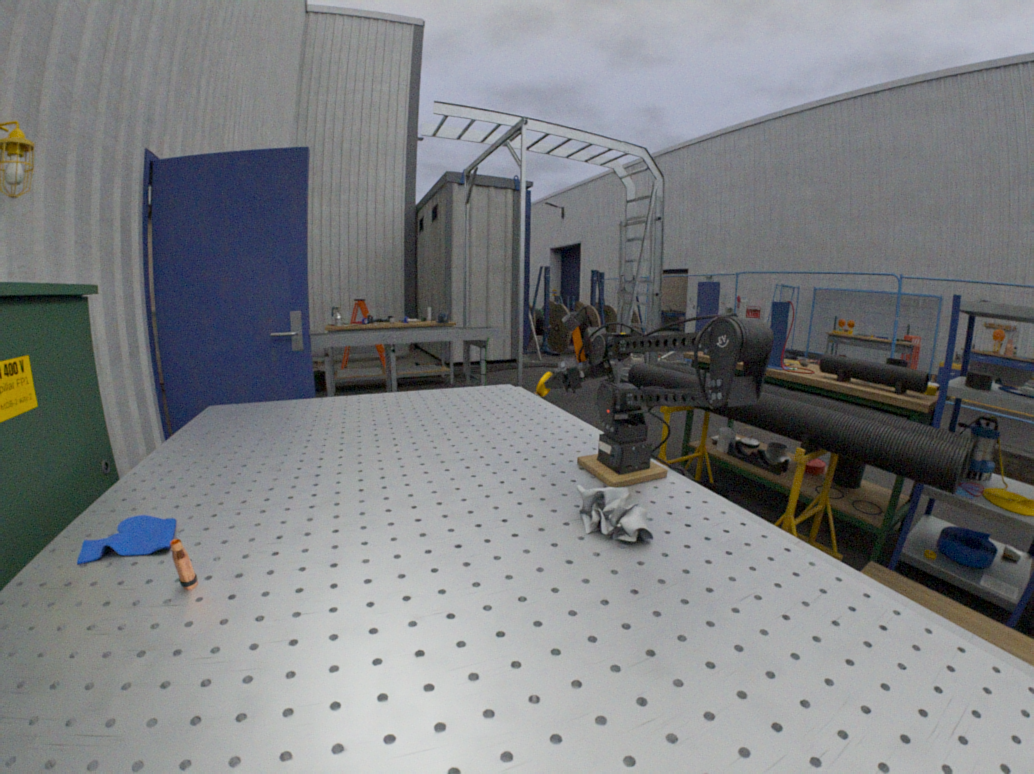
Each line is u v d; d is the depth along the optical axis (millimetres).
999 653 291
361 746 288
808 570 533
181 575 442
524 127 3739
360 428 1201
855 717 281
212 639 376
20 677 227
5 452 441
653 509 756
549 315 9231
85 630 325
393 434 1160
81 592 381
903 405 1472
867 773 221
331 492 788
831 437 1428
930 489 1371
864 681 320
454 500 788
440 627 455
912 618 391
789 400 1677
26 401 511
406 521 700
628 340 860
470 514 737
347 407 1428
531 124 4040
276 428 1163
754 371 592
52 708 216
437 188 6883
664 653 412
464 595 518
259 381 1961
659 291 5272
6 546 405
